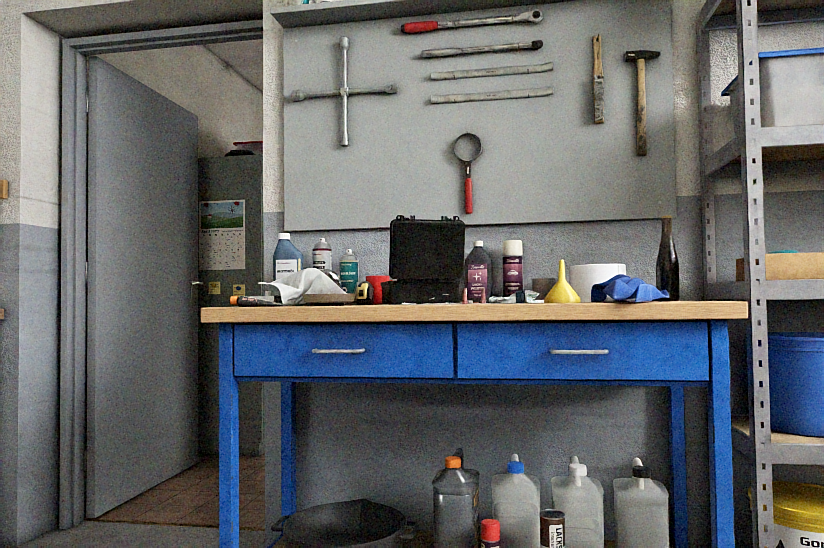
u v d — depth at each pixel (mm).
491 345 1509
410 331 1546
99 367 2597
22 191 2341
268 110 2160
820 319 1828
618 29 1935
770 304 1854
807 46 1854
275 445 2117
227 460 1622
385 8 2001
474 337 1517
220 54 4112
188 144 3370
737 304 1375
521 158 1976
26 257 2354
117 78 2754
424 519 2019
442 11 2027
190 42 2472
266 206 2149
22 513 2313
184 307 3297
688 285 1897
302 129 2112
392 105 2058
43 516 2413
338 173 2084
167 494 2881
